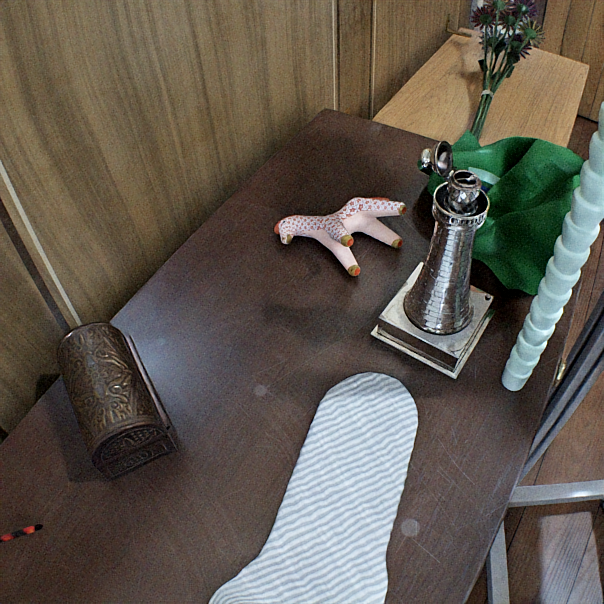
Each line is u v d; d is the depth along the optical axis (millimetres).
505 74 870
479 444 388
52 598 317
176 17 422
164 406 420
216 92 516
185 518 360
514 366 393
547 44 2124
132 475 382
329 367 438
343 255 497
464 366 433
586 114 2251
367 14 735
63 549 342
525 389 415
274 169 609
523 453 380
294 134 690
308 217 520
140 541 348
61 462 388
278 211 562
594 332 615
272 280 501
